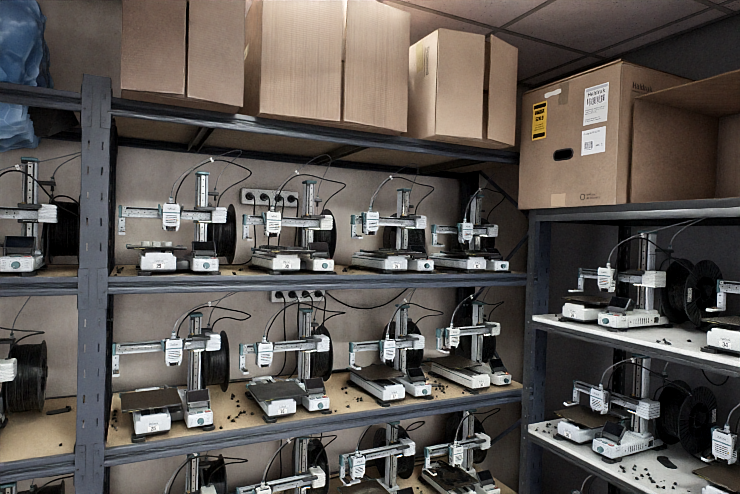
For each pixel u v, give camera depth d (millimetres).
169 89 1392
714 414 1841
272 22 1586
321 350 1969
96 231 1443
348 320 2523
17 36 1331
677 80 1808
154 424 1570
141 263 1541
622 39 2297
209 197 2201
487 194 2896
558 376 2809
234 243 1913
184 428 1653
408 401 1997
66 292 1412
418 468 2524
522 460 2052
